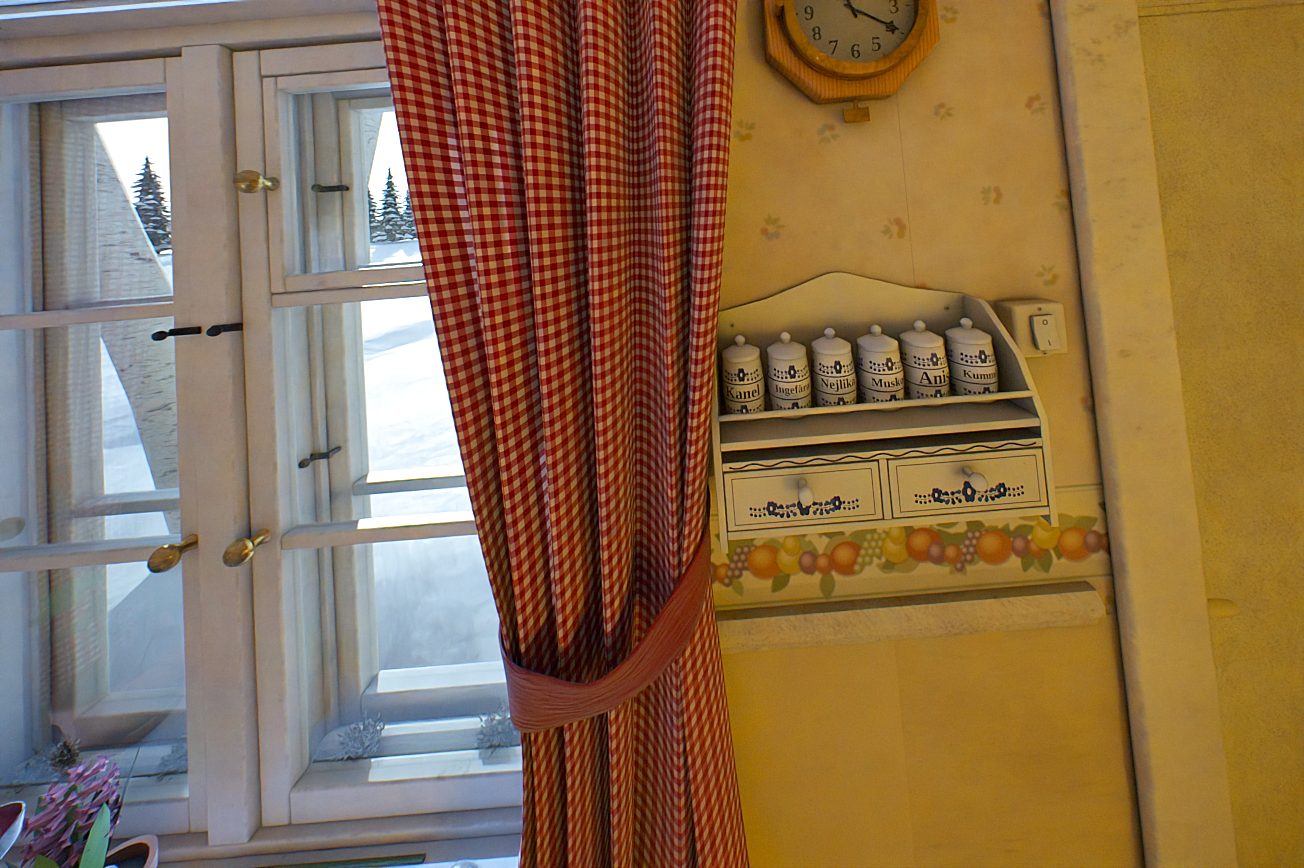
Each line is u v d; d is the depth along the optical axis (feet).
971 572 1.459
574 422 1.111
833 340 1.303
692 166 1.177
